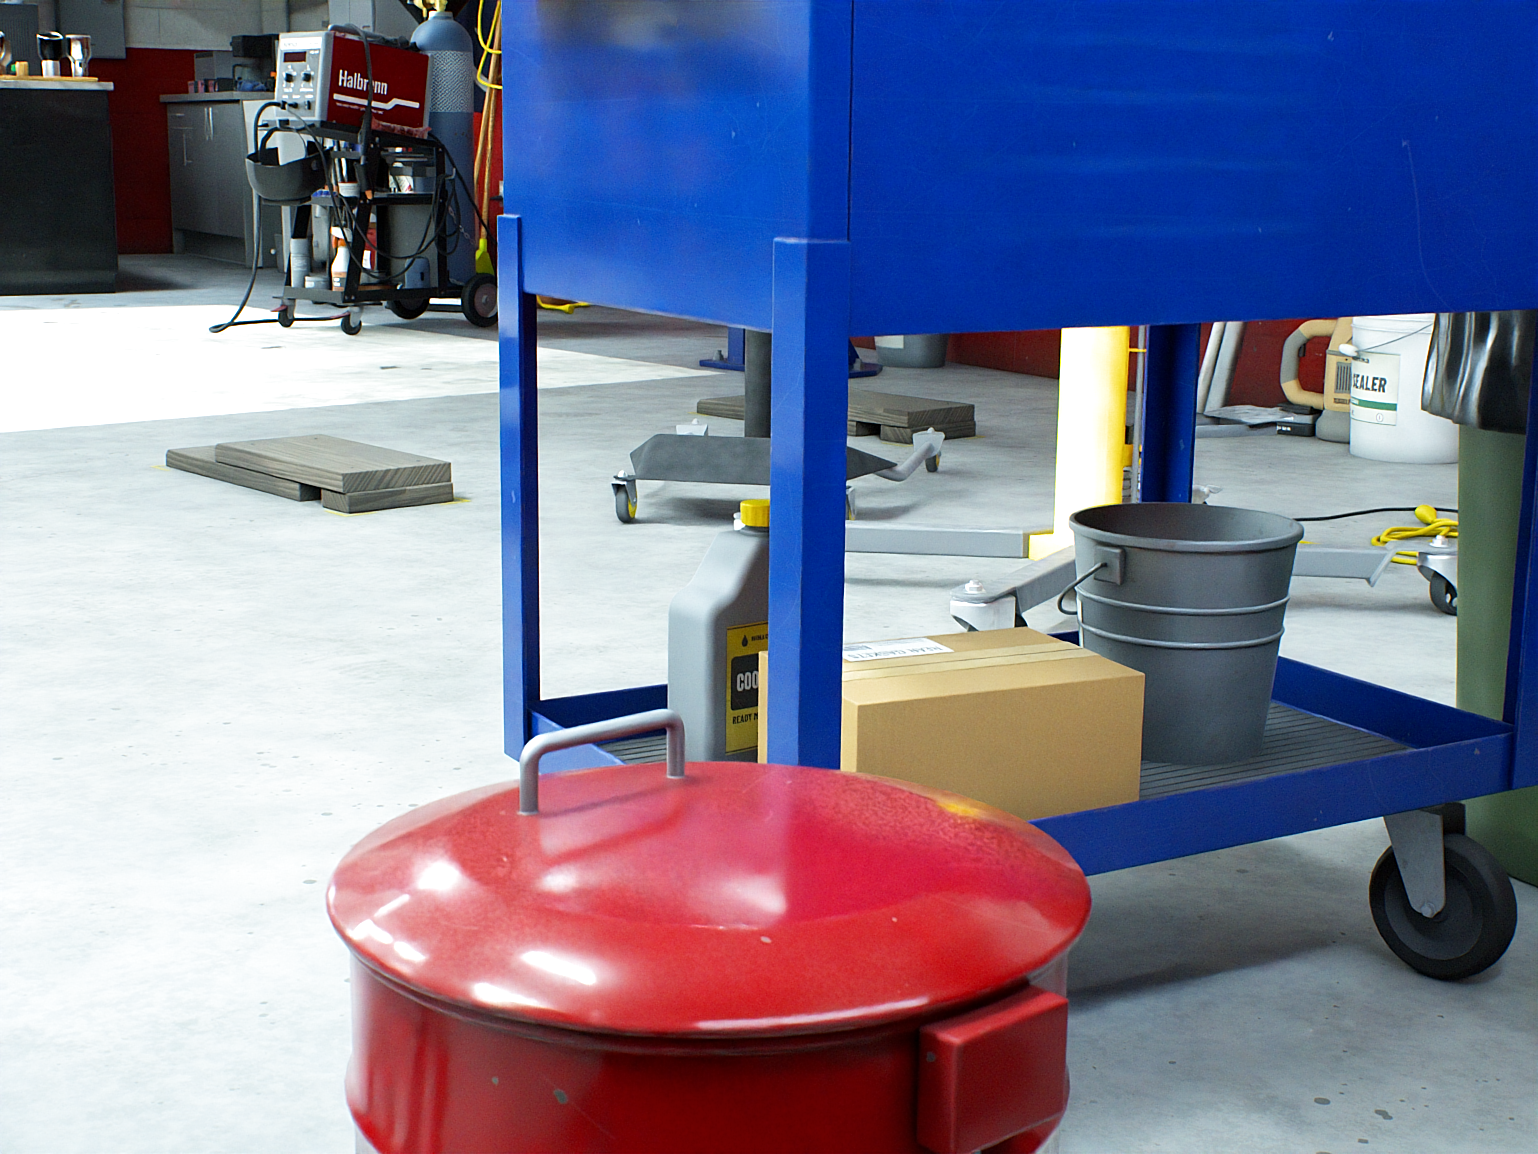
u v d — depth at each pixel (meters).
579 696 1.788
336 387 5.841
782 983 0.737
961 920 0.789
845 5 1.274
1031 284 1.382
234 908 1.885
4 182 8.910
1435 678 2.760
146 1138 1.450
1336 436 4.965
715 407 5.316
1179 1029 1.650
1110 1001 1.703
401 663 2.774
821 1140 0.742
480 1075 0.755
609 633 2.957
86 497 4.017
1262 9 1.437
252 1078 1.545
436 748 2.388
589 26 1.521
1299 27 1.457
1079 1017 1.671
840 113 1.285
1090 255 1.402
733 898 0.790
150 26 12.130
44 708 2.535
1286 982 1.746
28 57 9.635
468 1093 0.760
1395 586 3.341
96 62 12.017
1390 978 1.757
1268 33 1.444
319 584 3.259
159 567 3.373
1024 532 3.230
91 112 9.035
